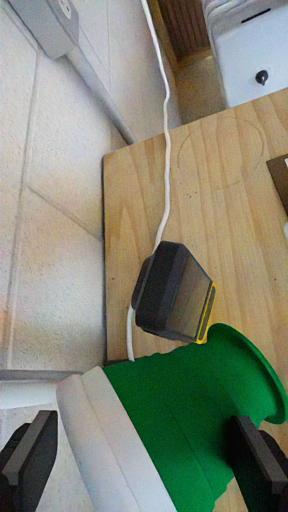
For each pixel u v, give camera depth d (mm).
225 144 408
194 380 133
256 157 382
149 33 1273
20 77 340
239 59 881
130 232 421
